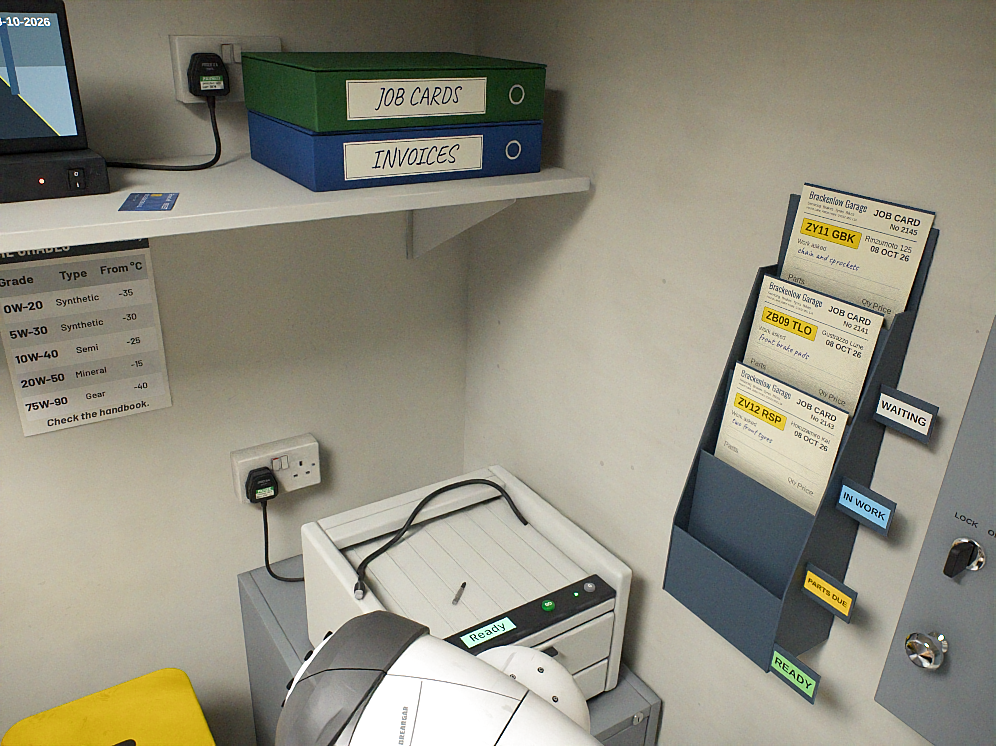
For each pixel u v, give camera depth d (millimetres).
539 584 1199
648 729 1274
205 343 1305
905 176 790
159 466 1341
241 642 1566
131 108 1122
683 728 1255
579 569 1234
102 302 1193
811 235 880
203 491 1401
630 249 1141
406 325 1499
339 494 1560
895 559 883
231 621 1535
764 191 932
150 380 1275
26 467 1226
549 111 1232
